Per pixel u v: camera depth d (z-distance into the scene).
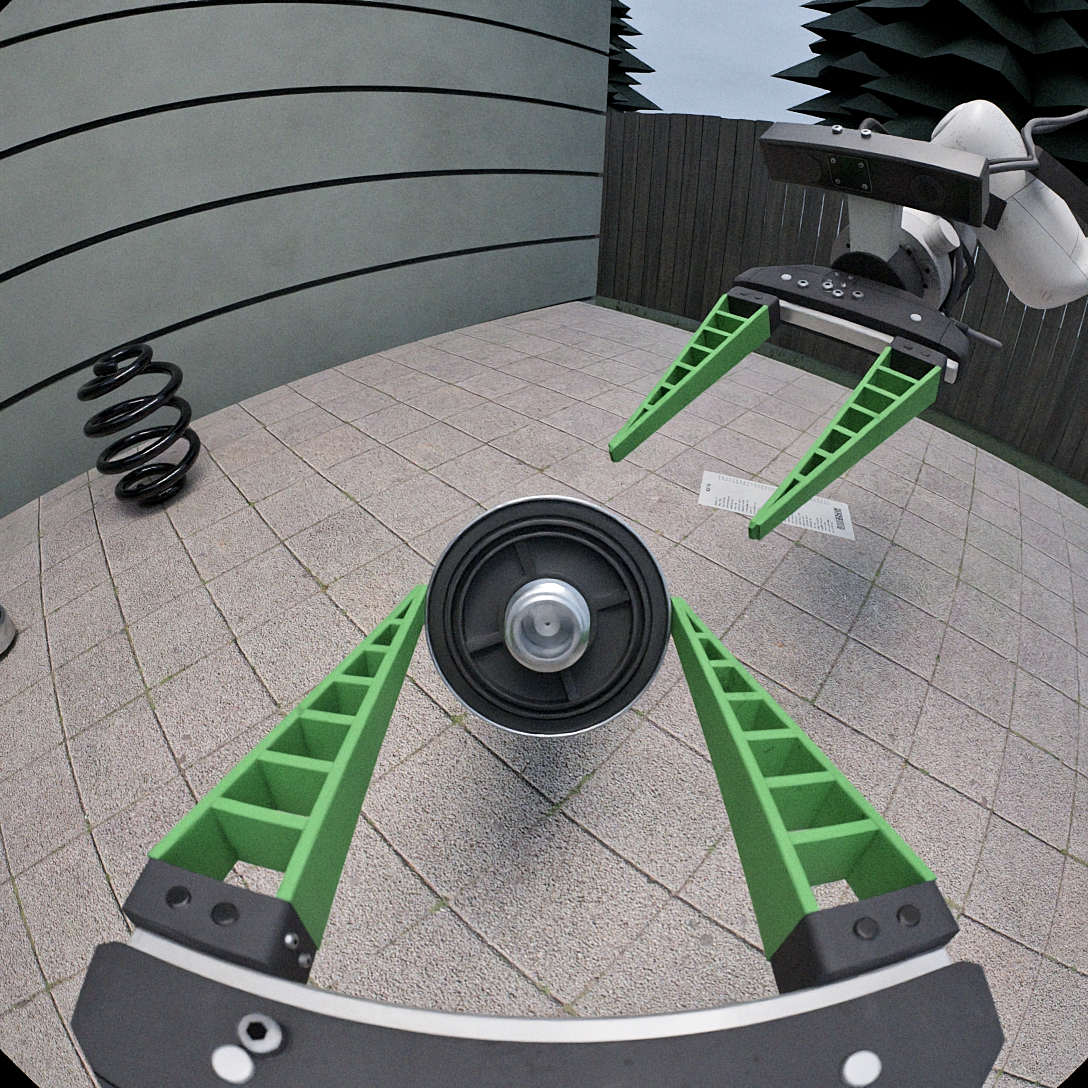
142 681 0.317
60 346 0.502
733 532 0.487
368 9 0.563
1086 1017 0.100
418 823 0.266
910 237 0.225
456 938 0.214
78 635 0.341
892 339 0.216
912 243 0.227
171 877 0.060
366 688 0.122
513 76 0.843
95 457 0.612
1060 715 0.296
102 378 0.441
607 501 0.520
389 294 0.918
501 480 0.544
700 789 0.287
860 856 0.082
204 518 0.479
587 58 0.939
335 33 0.557
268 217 0.670
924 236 0.222
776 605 0.411
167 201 0.533
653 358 0.860
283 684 0.334
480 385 0.739
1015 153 0.174
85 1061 0.099
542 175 1.043
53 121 0.331
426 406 0.682
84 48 0.297
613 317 1.058
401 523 0.482
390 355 0.844
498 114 0.874
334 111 0.646
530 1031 0.051
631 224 4.138
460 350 0.861
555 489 0.533
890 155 0.177
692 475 0.565
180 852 0.068
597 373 0.790
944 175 0.161
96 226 0.467
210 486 0.526
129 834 0.224
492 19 0.727
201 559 0.430
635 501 0.522
